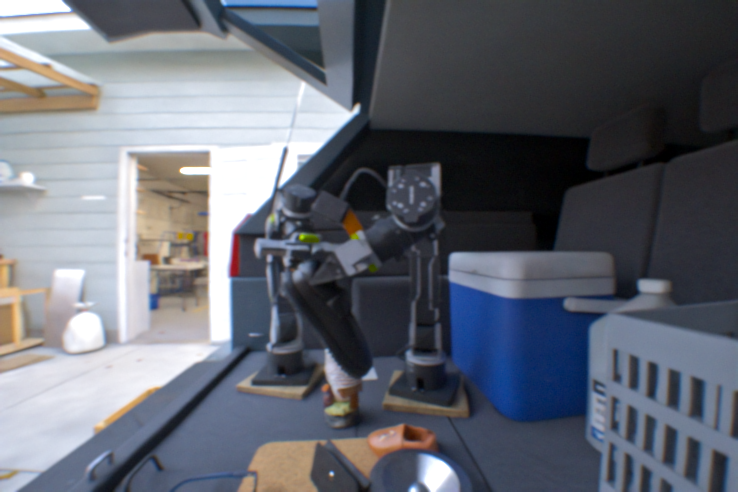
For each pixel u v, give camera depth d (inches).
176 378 29.92
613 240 29.13
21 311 106.13
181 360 95.68
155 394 26.24
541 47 25.10
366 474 16.59
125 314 112.06
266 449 18.83
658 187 25.73
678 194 23.33
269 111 118.34
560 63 27.28
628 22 21.43
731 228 18.82
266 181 111.45
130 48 112.32
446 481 14.04
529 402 21.38
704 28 21.17
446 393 24.29
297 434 20.69
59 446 48.91
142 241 234.59
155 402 24.77
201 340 117.87
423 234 16.49
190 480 14.75
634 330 9.99
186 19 35.14
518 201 46.04
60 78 95.38
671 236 23.20
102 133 112.95
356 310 36.79
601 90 31.81
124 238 112.81
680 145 49.26
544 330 21.49
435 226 16.42
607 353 11.17
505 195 45.79
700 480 7.47
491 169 45.26
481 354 26.38
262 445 19.37
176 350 105.61
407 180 14.43
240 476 15.21
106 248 112.04
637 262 25.89
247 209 111.98
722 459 11.55
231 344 38.56
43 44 104.63
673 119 38.21
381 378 30.22
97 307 111.02
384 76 30.02
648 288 16.82
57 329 104.40
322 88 37.63
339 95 36.69
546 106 36.09
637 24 21.55
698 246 20.86
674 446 11.32
